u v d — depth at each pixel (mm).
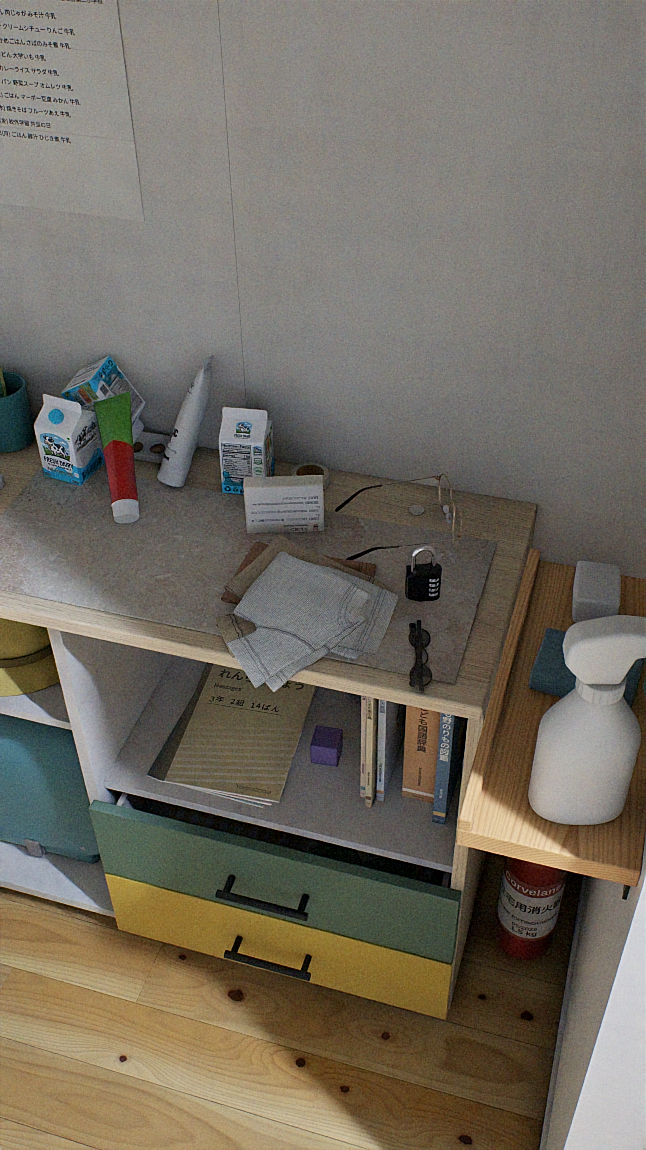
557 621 1126
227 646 1311
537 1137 1626
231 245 1398
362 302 1396
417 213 1301
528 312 1340
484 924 1882
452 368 1419
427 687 1265
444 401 1453
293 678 1299
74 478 1538
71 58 1300
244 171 1330
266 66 1243
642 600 1148
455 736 1478
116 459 1479
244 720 1697
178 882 1673
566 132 1196
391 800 1599
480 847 949
